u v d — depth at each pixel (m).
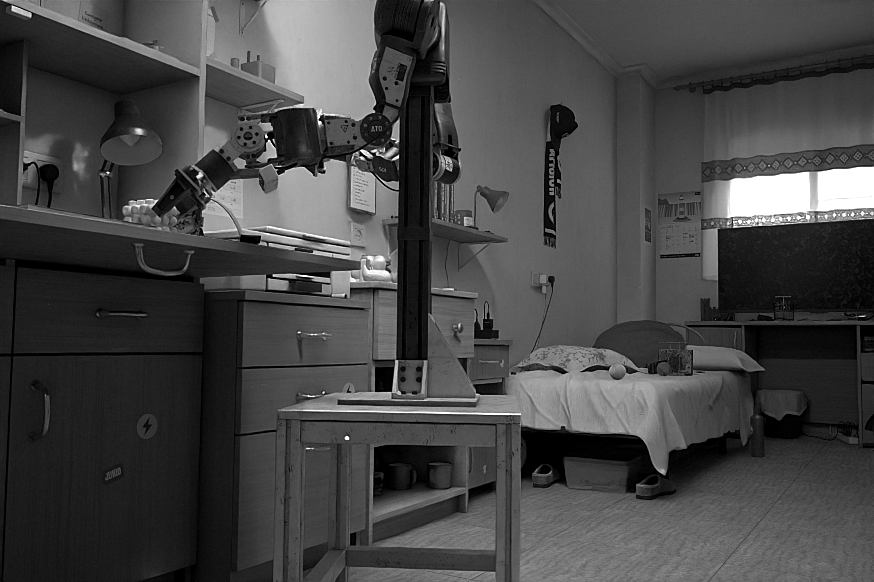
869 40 4.963
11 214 0.960
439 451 2.729
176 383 1.731
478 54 3.749
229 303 1.770
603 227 5.250
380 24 1.352
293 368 1.885
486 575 1.954
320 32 2.729
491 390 3.154
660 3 4.458
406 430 1.268
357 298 2.253
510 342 3.125
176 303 1.736
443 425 1.264
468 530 2.420
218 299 1.790
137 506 1.637
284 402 1.855
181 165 1.849
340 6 2.830
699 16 4.629
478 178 3.720
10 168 1.616
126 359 1.622
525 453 3.356
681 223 5.634
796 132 5.211
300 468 1.286
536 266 4.282
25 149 1.766
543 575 1.960
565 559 2.107
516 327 4.045
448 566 1.648
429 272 1.493
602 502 2.870
